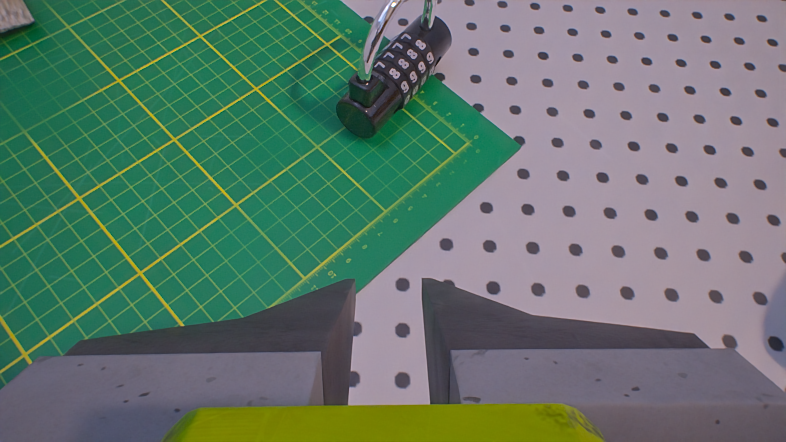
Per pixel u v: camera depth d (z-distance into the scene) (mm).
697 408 58
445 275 235
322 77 281
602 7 327
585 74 299
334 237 237
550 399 59
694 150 278
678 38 318
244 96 271
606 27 318
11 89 263
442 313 91
